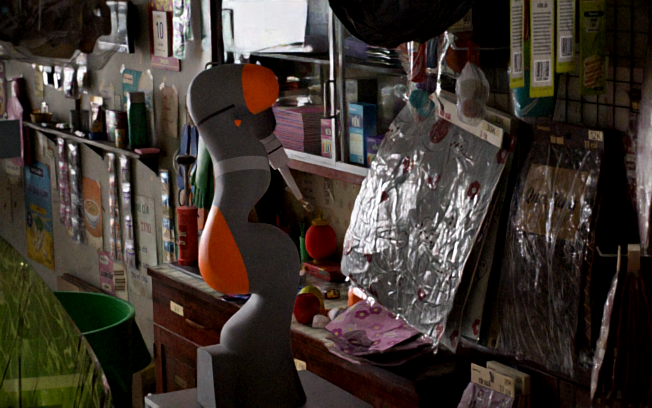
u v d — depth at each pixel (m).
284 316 3.703
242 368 3.685
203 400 3.740
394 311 3.573
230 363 3.686
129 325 4.673
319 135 4.664
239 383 3.691
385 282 3.550
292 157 4.567
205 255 3.657
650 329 2.863
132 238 6.296
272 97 3.774
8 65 7.411
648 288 3.086
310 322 4.205
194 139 5.587
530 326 3.194
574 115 3.220
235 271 3.637
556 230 3.145
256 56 5.033
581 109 3.194
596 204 3.080
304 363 4.143
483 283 3.350
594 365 2.946
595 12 2.927
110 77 6.348
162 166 6.004
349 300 4.313
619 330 2.878
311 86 4.912
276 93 3.788
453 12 2.268
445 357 3.855
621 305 2.880
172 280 4.797
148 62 6.005
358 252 3.647
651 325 2.939
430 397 3.686
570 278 3.106
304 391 3.861
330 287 4.500
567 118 3.241
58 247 7.106
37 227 7.314
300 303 4.186
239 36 4.947
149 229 6.175
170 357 4.913
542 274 3.162
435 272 3.405
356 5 2.204
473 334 3.367
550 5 2.879
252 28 4.902
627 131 3.035
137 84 6.114
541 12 2.872
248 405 3.674
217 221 3.668
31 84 7.167
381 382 3.812
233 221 3.660
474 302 3.369
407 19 2.227
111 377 4.601
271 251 3.653
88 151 6.651
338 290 4.481
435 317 3.386
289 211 5.135
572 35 2.920
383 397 3.812
